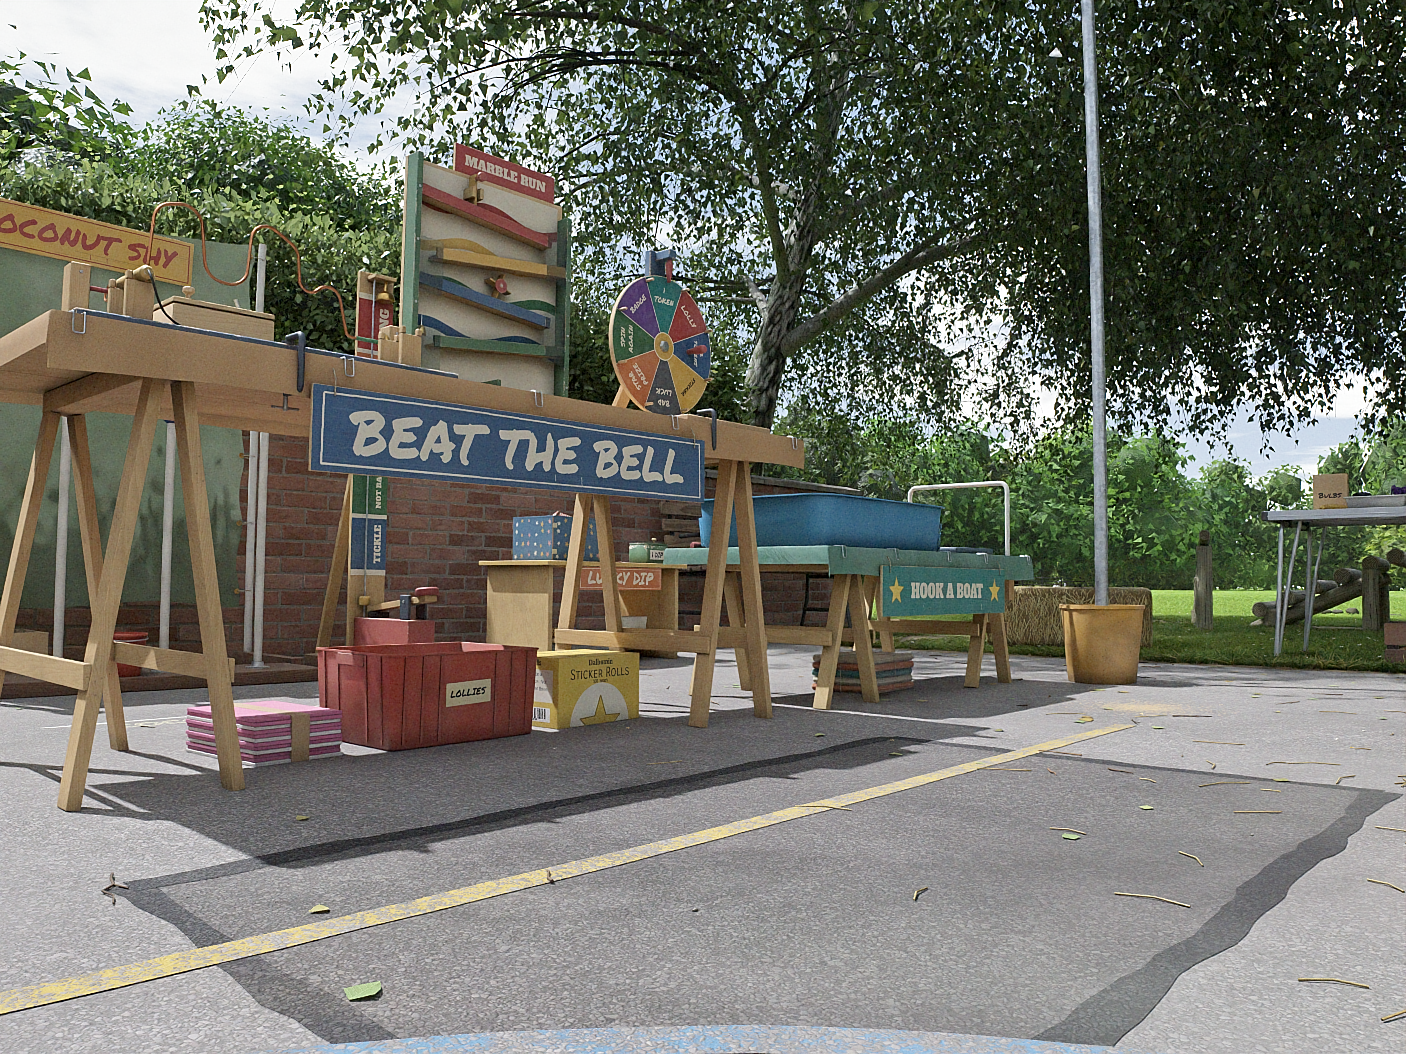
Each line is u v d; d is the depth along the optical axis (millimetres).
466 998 882
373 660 2196
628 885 1229
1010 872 1292
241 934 1026
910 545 3341
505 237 2534
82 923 1039
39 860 1265
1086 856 1367
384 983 911
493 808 1639
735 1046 793
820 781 1896
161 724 2482
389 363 1950
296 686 3430
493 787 1807
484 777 1898
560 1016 849
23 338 1575
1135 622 3787
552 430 2178
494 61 7332
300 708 2132
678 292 2882
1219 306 6249
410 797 1710
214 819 1518
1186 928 1070
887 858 1361
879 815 1617
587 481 2245
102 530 3723
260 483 3620
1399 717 2797
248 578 4138
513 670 2396
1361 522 5047
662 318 2832
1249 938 1036
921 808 1669
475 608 5540
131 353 1572
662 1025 834
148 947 979
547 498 5927
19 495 3520
